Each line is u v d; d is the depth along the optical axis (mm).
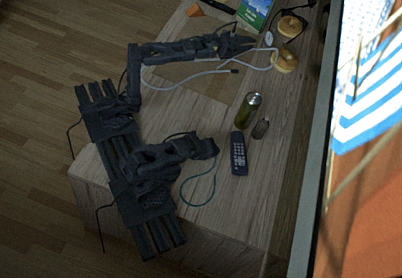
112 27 1994
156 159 697
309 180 611
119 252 1304
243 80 1202
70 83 1705
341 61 470
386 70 316
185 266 1228
